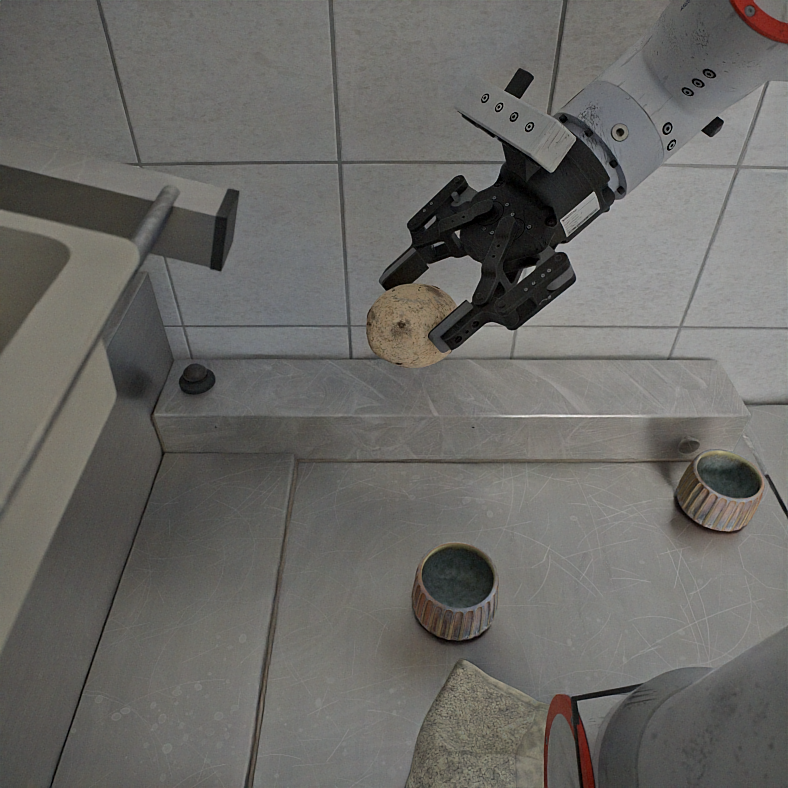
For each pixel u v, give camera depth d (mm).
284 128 599
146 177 262
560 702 375
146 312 688
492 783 457
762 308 737
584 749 324
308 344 776
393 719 535
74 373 170
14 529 170
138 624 582
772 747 179
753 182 632
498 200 466
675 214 657
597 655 576
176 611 592
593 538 671
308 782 498
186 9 529
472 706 533
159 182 262
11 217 207
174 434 723
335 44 549
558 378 748
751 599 616
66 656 512
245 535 656
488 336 767
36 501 182
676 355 786
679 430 717
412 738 523
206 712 524
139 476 669
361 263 699
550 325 759
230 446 736
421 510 699
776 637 205
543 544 666
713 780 213
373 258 695
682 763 238
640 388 735
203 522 668
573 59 556
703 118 431
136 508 661
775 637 206
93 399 218
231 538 653
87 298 189
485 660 573
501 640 587
